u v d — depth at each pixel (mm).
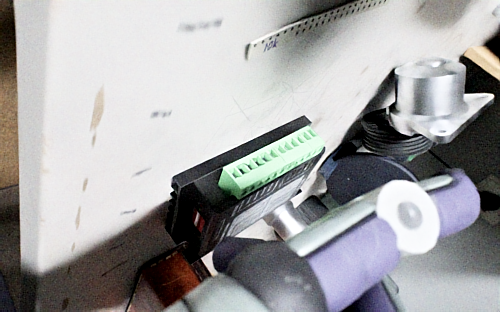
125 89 107
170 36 103
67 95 94
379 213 76
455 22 296
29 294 184
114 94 105
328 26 159
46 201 121
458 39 351
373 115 326
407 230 77
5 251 1385
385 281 85
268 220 300
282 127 207
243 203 175
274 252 67
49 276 163
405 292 889
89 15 81
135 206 167
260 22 125
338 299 67
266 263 64
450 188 87
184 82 123
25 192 135
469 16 312
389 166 326
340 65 202
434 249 812
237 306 58
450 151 741
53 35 80
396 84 271
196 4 100
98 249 175
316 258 68
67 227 142
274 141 199
